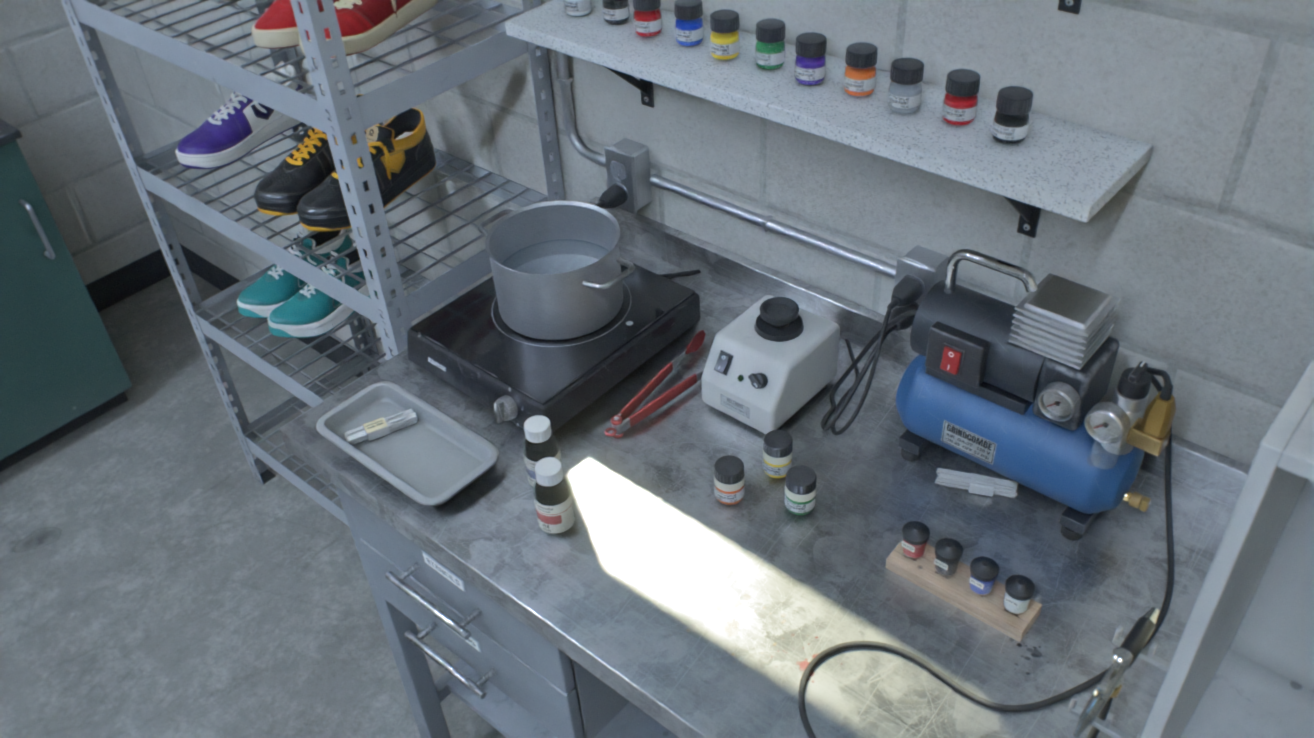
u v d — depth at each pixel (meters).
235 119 2.112
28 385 2.678
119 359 2.837
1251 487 0.649
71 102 3.008
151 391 2.994
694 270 1.754
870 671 1.179
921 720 1.130
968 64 1.283
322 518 2.589
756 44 1.365
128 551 2.540
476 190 2.123
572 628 1.244
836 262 1.587
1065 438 1.259
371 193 1.602
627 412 1.500
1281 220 1.136
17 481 2.744
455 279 1.807
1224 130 1.128
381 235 1.647
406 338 1.771
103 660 2.304
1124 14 1.134
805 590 1.268
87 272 3.230
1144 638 0.907
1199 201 1.184
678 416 1.512
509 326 1.576
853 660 1.191
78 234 3.166
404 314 1.747
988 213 1.371
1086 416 1.149
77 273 2.662
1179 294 1.255
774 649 1.207
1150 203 1.222
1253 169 1.129
